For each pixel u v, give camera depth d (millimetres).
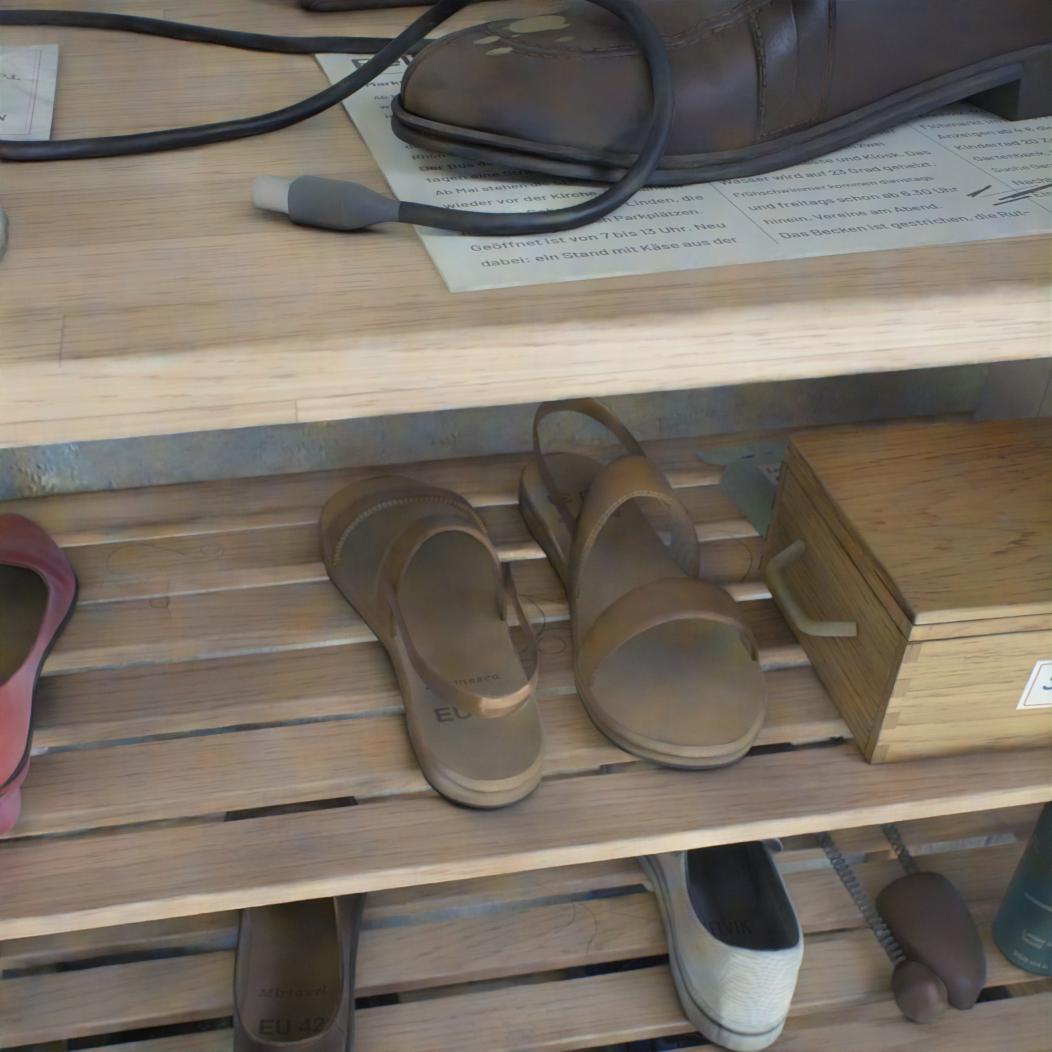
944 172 415
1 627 677
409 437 823
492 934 827
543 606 707
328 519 743
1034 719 599
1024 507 612
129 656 682
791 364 351
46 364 318
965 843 1187
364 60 520
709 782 598
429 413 815
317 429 809
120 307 343
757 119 406
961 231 376
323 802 863
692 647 656
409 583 699
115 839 573
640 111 396
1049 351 362
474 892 854
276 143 445
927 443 659
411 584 699
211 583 733
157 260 367
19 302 346
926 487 626
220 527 780
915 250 369
